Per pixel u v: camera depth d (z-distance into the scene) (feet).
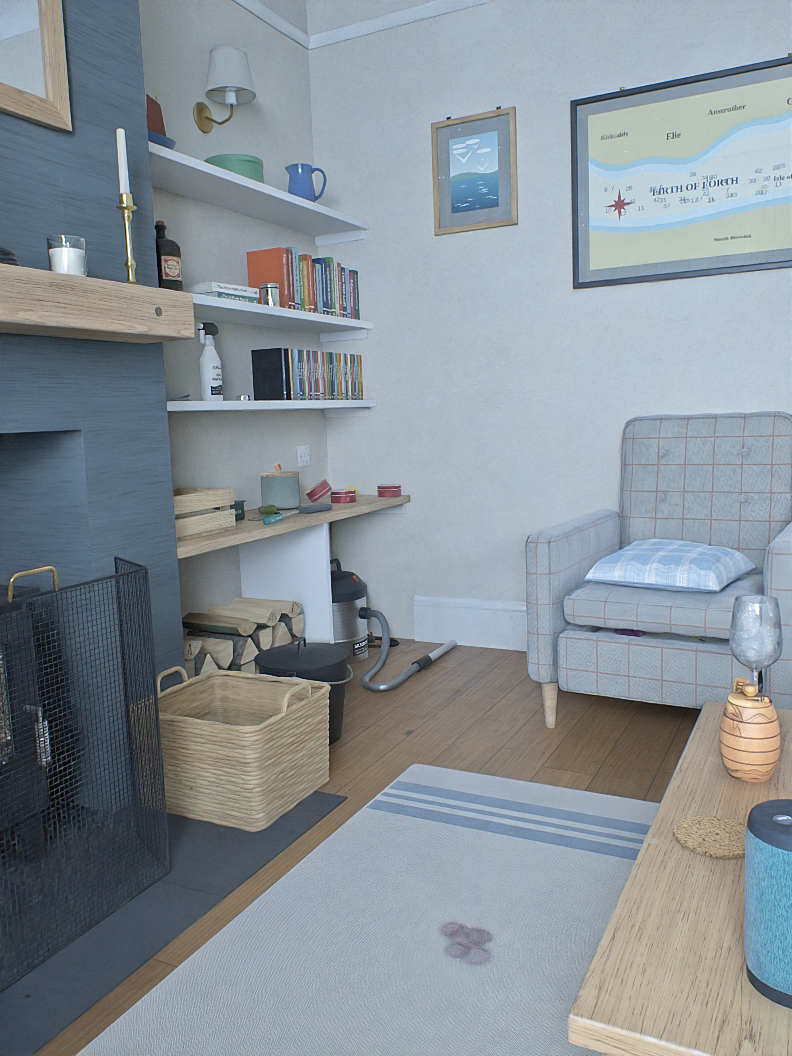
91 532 6.780
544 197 10.543
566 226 10.467
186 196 9.574
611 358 10.425
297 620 9.940
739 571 8.161
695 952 2.773
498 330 11.018
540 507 11.063
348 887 5.784
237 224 10.435
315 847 6.378
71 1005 4.717
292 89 11.408
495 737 8.385
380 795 7.162
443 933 5.233
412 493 11.863
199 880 5.951
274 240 11.121
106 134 6.829
